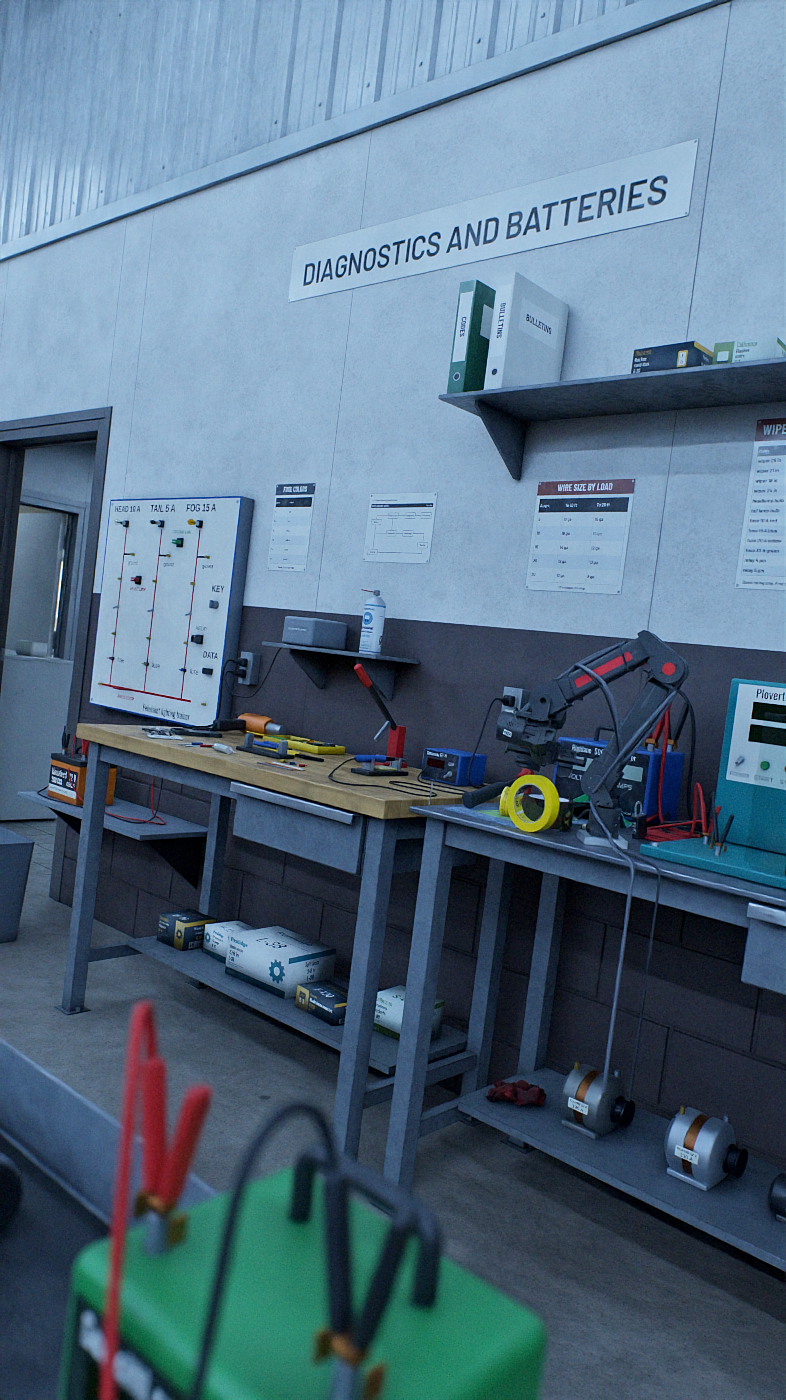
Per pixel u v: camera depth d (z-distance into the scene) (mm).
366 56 3320
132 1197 710
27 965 3520
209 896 3497
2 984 3312
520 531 2827
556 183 2795
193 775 2792
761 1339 1944
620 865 1908
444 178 3072
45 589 7967
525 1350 426
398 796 2340
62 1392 451
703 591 2458
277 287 3569
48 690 5945
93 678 4141
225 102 3818
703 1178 2068
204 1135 2474
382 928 2339
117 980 3480
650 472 2567
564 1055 2655
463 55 3043
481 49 2998
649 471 2569
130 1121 413
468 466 2960
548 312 2677
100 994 3329
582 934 2635
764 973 1699
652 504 2559
